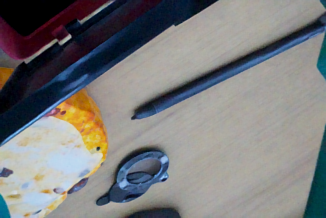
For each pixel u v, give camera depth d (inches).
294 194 18.12
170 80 10.71
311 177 17.76
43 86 4.63
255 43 11.12
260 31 10.91
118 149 11.57
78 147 9.72
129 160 11.82
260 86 12.36
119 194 12.77
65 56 6.71
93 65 4.63
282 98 13.20
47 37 7.78
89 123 9.44
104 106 10.36
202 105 11.84
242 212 17.13
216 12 9.91
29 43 7.71
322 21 11.42
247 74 11.78
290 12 10.92
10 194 9.77
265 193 16.89
